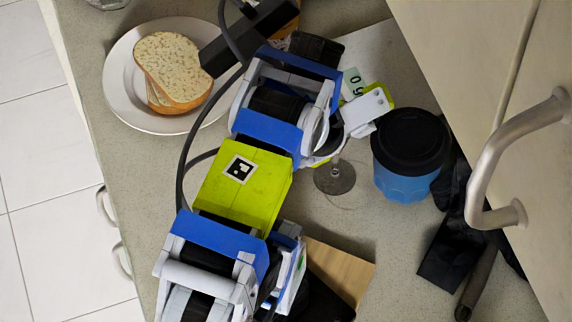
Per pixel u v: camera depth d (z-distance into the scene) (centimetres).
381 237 124.4
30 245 224.1
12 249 223.7
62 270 220.9
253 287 88.3
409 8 72.1
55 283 219.4
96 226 226.2
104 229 225.7
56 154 235.9
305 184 128.4
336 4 142.9
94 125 133.7
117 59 137.1
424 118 118.5
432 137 117.3
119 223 126.3
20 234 225.6
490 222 61.4
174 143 132.0
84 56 139.4
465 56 64.0
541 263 62.1
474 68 63.1
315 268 121.1
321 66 95.9
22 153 236.3
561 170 54.8
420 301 120.1
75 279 219.8
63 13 143.3
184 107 130.1
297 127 90.4
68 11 143.5
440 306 119.7
